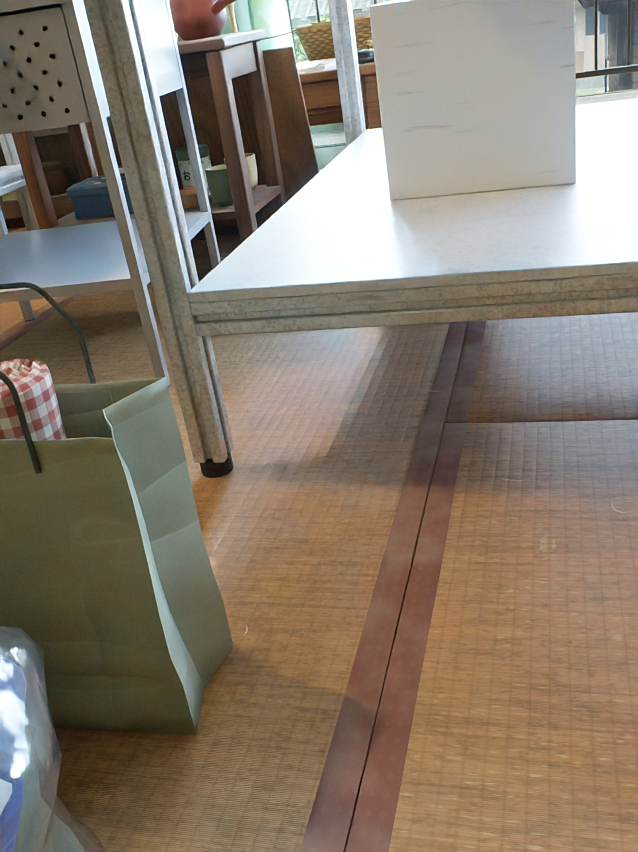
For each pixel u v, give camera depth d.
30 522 0.589
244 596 0.804
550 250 0.869
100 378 1.374
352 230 1.061
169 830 0.581
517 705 0.637
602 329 1.266
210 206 1.747
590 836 0.533
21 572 0.609
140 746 0.653
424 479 0.947
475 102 1.100
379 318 0.882
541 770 0.582
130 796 0.612
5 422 0.578
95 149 2.454
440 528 0.857
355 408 1.140
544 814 0.552
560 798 0.561
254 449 1.074
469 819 0.556
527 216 1.004
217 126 1.909
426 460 0.985
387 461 0.998
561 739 0.603
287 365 1.312
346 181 1.355
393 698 0.659
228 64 1.571
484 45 1.067
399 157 1.152
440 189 1.161
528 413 1.056
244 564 0.851
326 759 0.616
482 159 1.131
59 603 0.617
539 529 0.834
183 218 0.912
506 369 1.184
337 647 0.722
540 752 0.596
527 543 0.816
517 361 1.203
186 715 0.648
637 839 0.527
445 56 1.082
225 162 1.798
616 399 1.057
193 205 1.753
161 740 0.656
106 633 0.629
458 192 1.157
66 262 1.358
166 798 0.606
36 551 0.599
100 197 1.780
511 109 1.095
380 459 1.005
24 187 2.193
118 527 0.580
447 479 0.940
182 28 1.646
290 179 1.973
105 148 1.133
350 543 0.858
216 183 1.693
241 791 0.602
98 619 0.621
